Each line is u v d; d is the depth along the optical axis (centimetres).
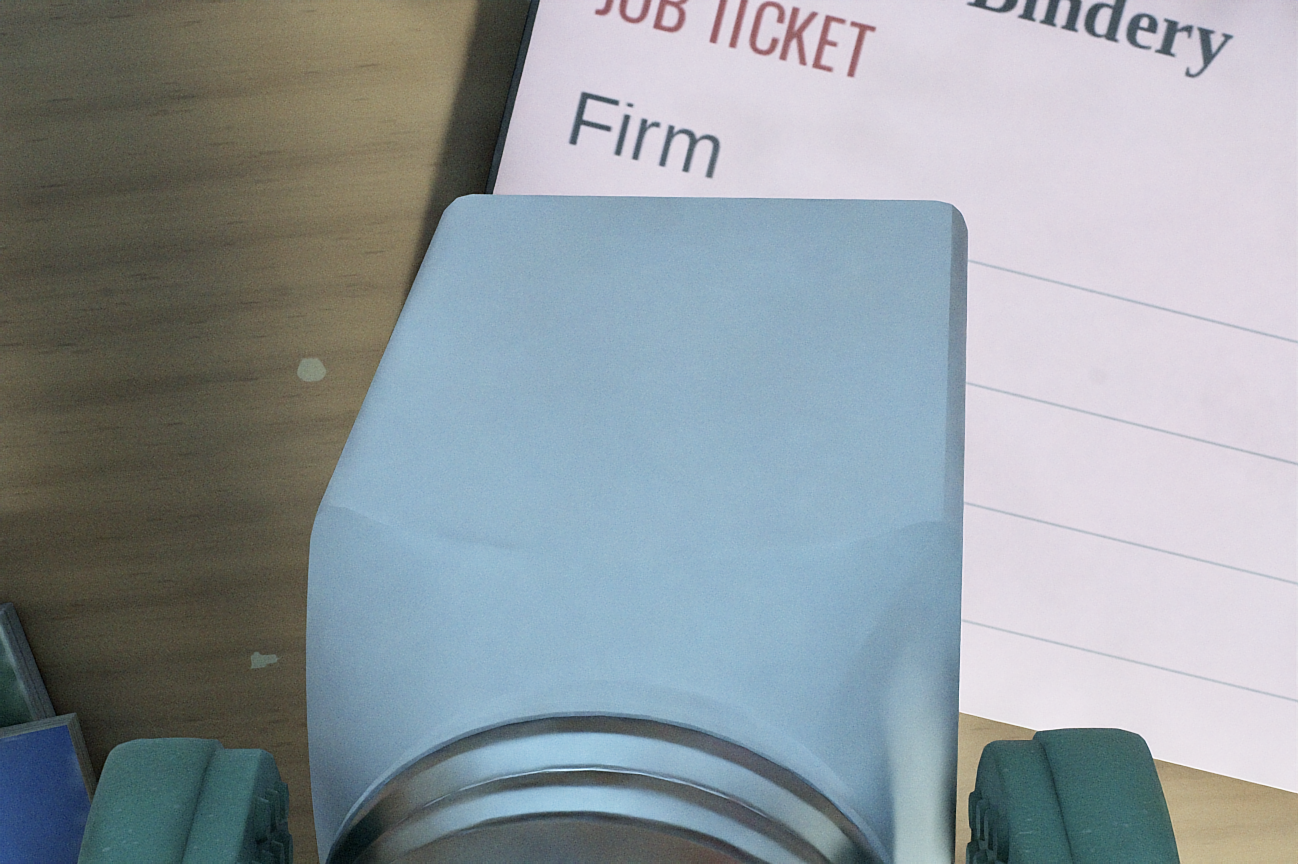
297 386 37.9
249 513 38.3
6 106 37.1
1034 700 37.7
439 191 37.2
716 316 22.3
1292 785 37.8
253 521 38.3
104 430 38.1
